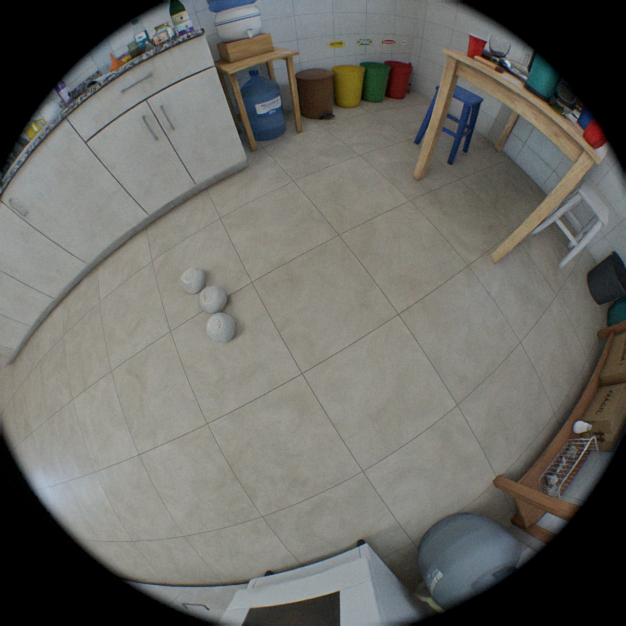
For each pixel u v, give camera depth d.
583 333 0.795
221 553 0.620
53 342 1.013
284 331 0.943
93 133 0.555
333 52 1.140
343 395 0.846
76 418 0.843
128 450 0.794
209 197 1.231
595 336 0.773
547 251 0.976
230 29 0.634
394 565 0.563
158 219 1.221
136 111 0.613
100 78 0.407
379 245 1.041
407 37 1.097
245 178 1.257
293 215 1.130
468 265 0.980
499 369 0.814
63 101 0.456
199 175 1.098
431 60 1.185
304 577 0.442
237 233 1.121
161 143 0.818
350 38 1.049
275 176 1.240
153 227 1.203
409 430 0.780
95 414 0.853
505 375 0.802
